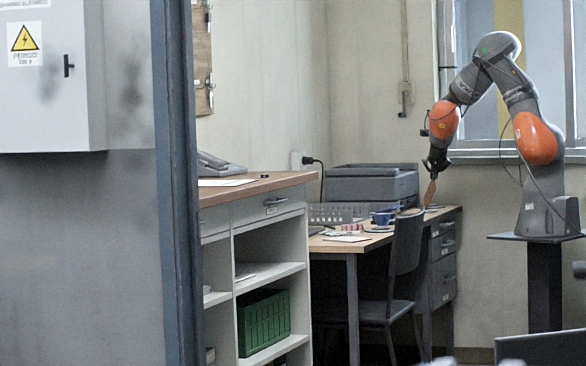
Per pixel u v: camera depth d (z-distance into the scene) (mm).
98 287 3557
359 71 6534
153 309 3506
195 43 5194
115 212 3520
